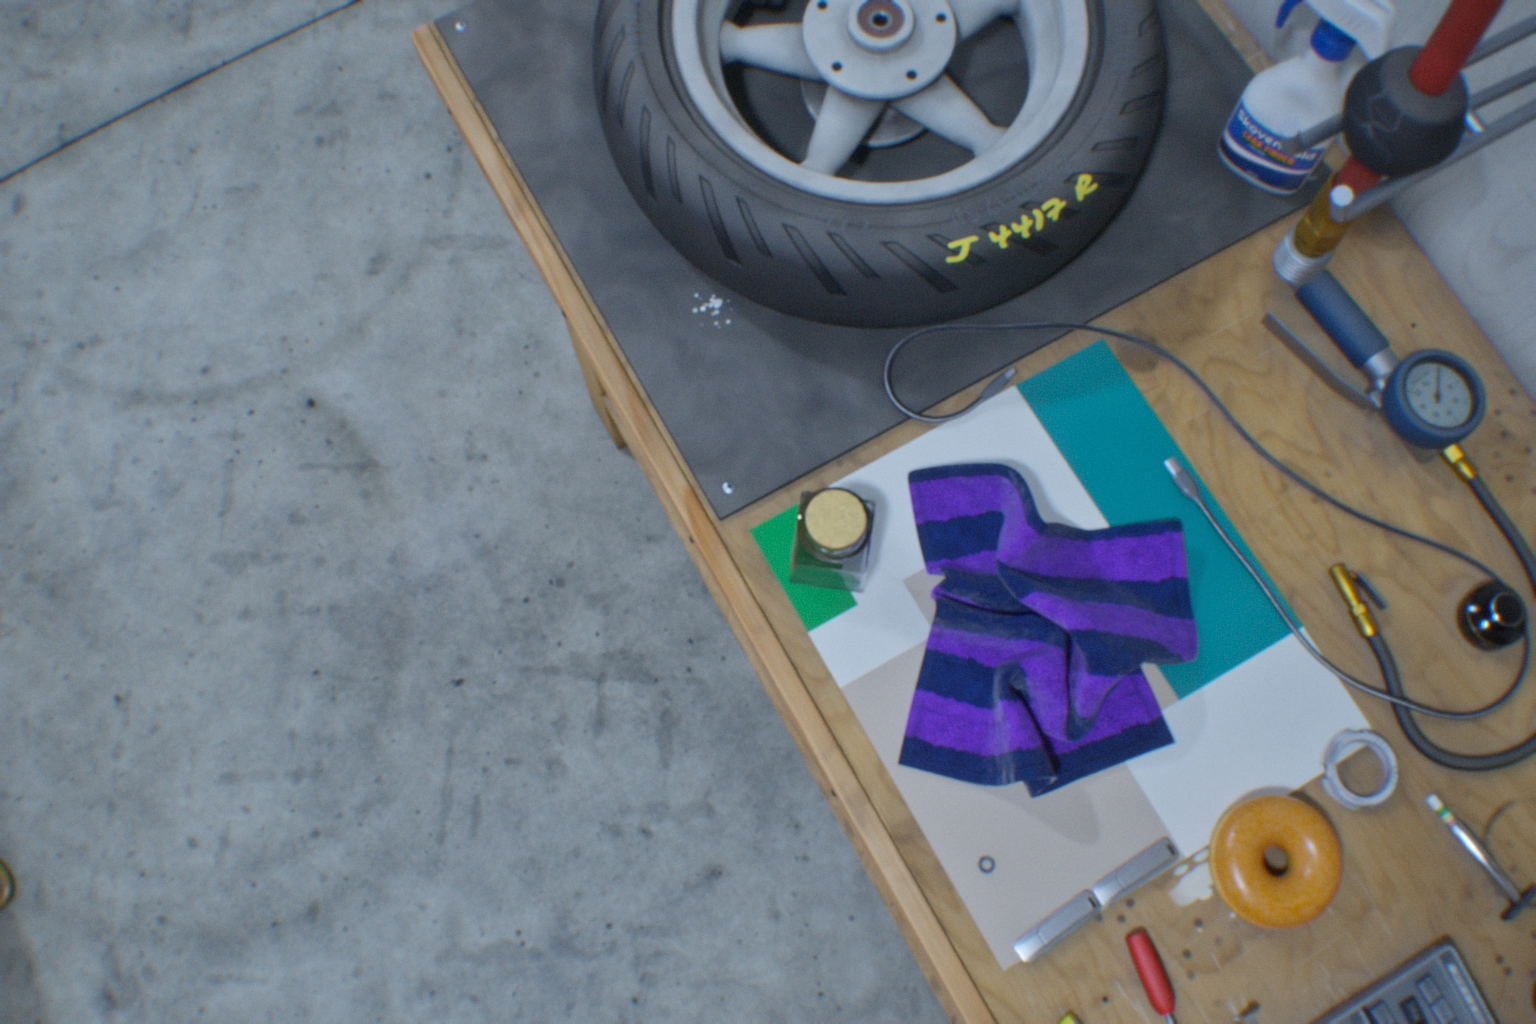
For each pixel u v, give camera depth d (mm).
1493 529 1043
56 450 2018
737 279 1035
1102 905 959
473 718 1889
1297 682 1007
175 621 1936
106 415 2035
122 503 1991
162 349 2068
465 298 2090
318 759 1874
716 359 1086
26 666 1916
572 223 1125
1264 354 1090
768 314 1098
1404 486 1055
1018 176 1003
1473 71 963
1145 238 1116
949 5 1096
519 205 1138
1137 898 961
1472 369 1022
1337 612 1024
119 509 1989
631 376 1089
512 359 2058
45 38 2257
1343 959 946
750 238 998
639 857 1829
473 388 2043
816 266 994
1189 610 1019
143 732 1887
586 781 1861
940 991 1575
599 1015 1768
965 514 1033
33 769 1871
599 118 1156
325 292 2095
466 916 1808
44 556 1967
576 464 2004
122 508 1989
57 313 2090
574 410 2031
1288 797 949
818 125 1071
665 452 1068
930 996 1772
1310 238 587
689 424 1069
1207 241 1115
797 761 1867
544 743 1878
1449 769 987
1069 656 998
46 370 2060
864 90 1049
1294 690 1005
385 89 2208
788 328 1094
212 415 2033
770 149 1054
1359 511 1049
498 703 1895
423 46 1188
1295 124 505
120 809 1854
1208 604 1025
